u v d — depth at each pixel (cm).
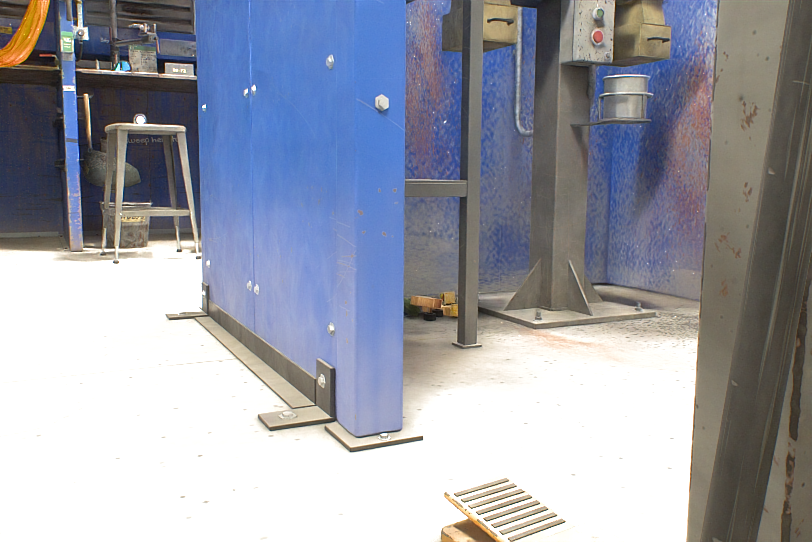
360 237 106.6
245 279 168.5
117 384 140.1
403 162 108.3
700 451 32.1
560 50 201.1
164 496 91.9
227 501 90.6
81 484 95.2
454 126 238.7
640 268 258.2
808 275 27.5
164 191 482.2
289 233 137.4
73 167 364.2
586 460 104.6
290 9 130.7
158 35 425.9
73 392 134.8
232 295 180.8
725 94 30.1
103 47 413.9
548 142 208.3
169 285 263.0
